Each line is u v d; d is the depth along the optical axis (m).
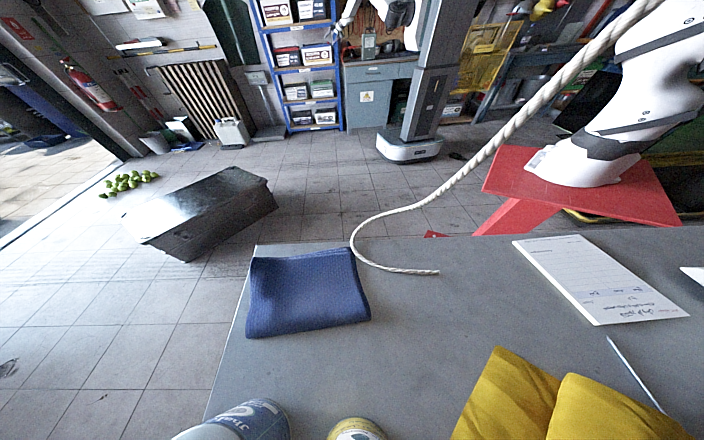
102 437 0.761
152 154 2.653
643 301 0.248
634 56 0.357
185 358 0.927
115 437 0.758
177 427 0.764
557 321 0.247
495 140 0.144
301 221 1.514
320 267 0.322
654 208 0.444
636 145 0.416
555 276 0.279
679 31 0.313
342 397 0.213
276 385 0.224
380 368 0.228
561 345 0.229
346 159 2.135
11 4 1.628
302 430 0.198
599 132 0.435
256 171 2.108
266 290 0.292
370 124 2.432
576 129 2.015
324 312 0.262
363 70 1.960
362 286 0.299
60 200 2.012
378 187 1.739
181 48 2.146
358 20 1.995
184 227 1.167
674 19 0.313
